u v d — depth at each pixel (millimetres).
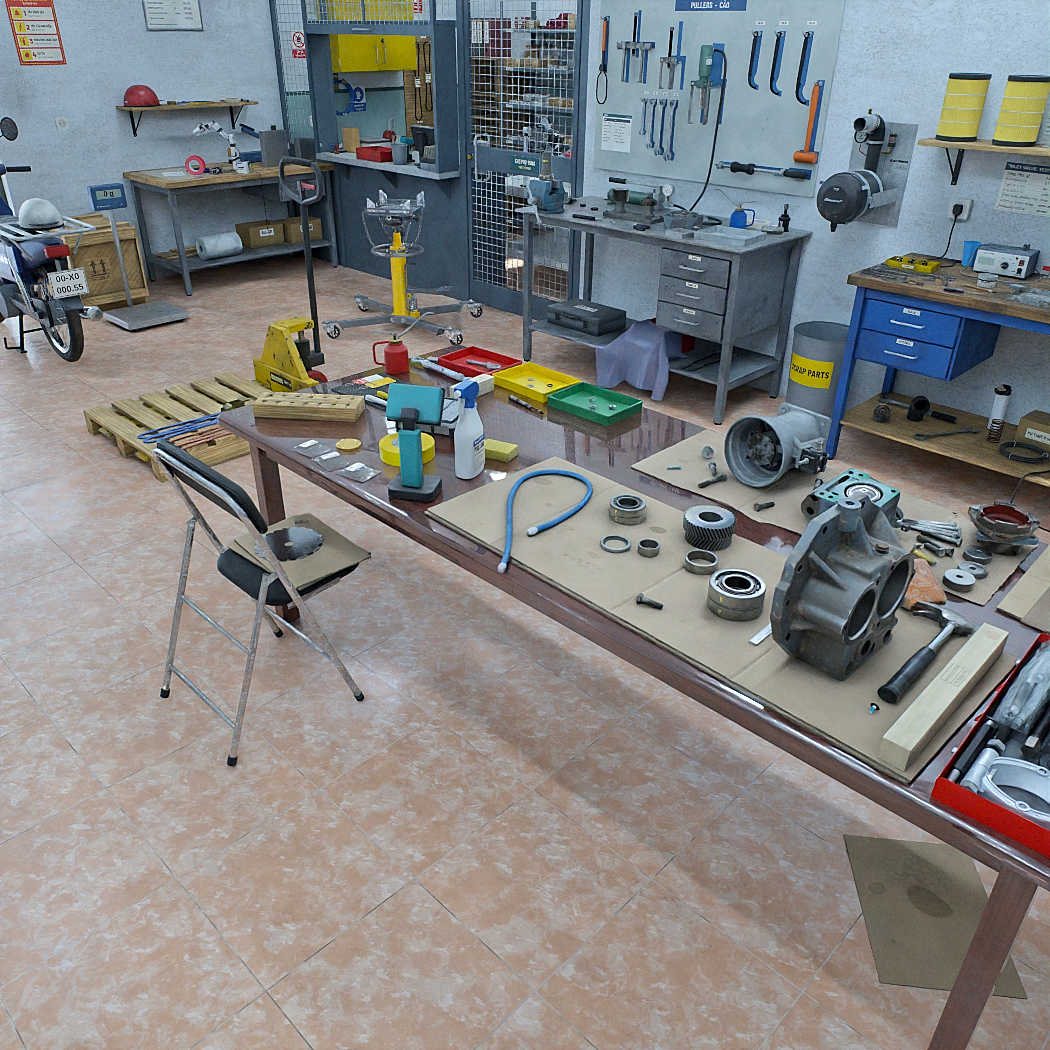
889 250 4203
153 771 2405
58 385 4946
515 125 8398
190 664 2806
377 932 1984
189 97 6702
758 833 2235
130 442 4012
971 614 1772
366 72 7666
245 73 6936
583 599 1799
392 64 7517
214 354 5427
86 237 5890
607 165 5143
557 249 6977
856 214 3958
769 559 1927
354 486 2242
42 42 5910
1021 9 3516
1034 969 1918
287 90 7224
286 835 2219
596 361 4951
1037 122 3492
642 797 2337
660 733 2549
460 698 2674
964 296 3458
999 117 3556
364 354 5448
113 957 1926
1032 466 3657
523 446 2463
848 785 1523
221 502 2274
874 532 1612
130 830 2229
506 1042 1772
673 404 4765
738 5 4282
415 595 3155
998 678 1581
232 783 2369
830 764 1439
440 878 2110
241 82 6938
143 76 6425
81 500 3761
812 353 4259
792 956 1940
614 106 4971
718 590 1722
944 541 2016
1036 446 3781
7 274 5038
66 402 4726
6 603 3093
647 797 2337
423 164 6058
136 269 6212
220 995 1853
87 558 3356
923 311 3628
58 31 5953
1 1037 1773
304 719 2589
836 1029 1799
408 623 3007
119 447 4142
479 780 2385
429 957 1932
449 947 1953
